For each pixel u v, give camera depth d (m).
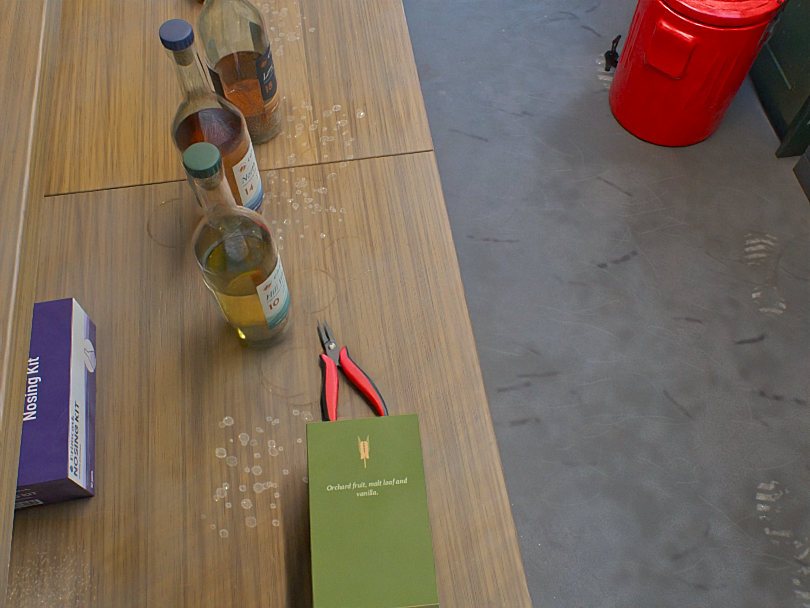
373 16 1.114
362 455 0.690
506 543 0.755
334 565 0.644
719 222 2.051
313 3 1.128
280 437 0.808
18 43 0.655
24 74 0.637
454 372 0.844
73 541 0.757
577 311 1.921
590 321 1.908
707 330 1.895
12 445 0.503
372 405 0.825
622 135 2.196
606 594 1.599
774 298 1.939
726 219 2.055
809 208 2.072
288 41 1.090
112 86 1.049
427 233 0.932
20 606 0.728
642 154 2.163
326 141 1.002
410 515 0.664
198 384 0.837
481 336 1.888
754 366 1.848
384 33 1.097
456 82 2.296
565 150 2.170
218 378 0.840
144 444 0.804
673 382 1.829
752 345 1.875
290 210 0.949
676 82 1.966
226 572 0.743
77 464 0.744
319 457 0.689
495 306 1.928
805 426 1.775
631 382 1.829
